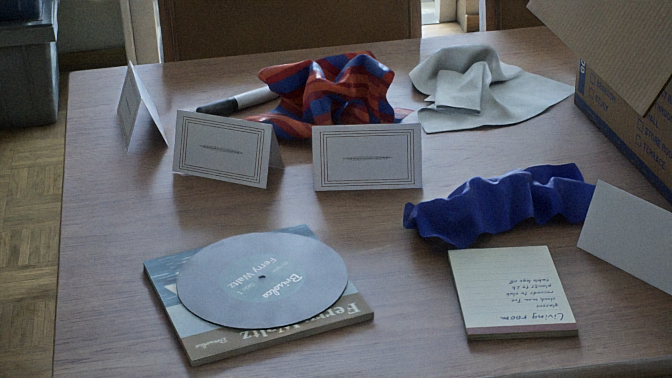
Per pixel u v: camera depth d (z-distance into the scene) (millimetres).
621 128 1383
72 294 1165
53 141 3145
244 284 1154
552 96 1540
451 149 1418
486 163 1383
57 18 3490
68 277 1193
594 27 1277
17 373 2258
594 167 1366
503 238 1234
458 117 1492
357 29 1796
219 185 1355
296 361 1058
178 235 1259
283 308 1116
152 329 1109
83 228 1279
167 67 1670
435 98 1517
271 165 1390
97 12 3504
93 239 1257
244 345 1070
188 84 1614
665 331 1081
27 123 3223
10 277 2559
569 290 1145
